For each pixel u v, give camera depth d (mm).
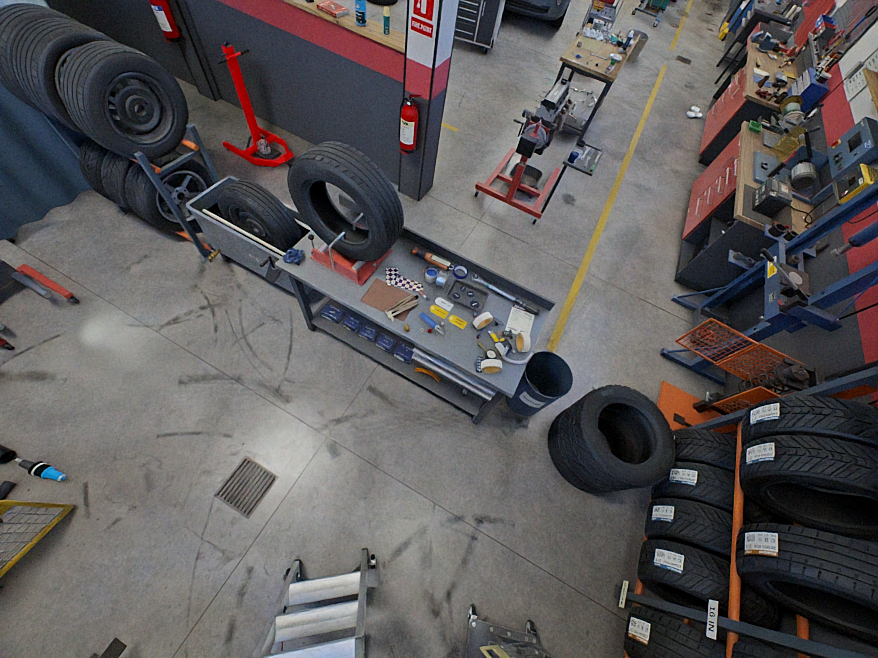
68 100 1985
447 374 2170
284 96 3736
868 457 1470
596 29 4693
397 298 2120
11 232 2775
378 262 2223
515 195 4111
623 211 4245
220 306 2888
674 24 7762
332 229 2159
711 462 2152
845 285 2119
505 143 4605
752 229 3050
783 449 1635
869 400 2027
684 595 2224
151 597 1957
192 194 2985
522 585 2227
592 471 2194
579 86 5323
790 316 2415
